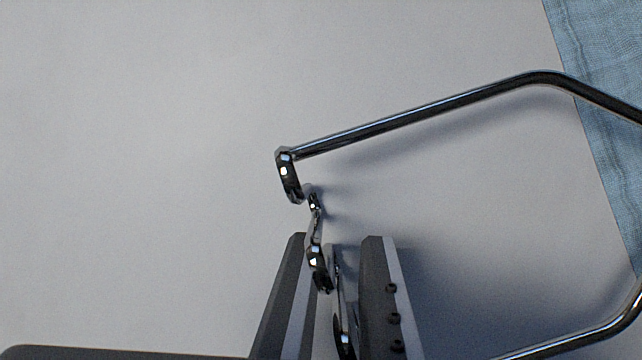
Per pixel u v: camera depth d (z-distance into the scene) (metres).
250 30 0.149
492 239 0.147
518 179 0.145
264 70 0.149
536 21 0.141
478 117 0.144
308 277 0.088
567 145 0.143
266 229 0.153
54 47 0.155
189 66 0.151
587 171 0.143
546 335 0.147
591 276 0.145
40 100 0.157
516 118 0.143
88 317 0.161
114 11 0.152
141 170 0.155
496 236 0.146
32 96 0.157
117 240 0.158
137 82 0.153
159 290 0.158
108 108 0.155
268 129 0.151
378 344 0.068
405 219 0.149
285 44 0.148
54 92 0.156
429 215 0.148
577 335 0.120
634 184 0.141
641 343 0.145
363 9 0.145
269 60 0.149
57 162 0.158
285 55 0.148
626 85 0.139
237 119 0.151
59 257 0.160
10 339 0.164
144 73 0.153
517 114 0.143
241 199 0.153
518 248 0.146
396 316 0.073
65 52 0.155
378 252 0.101
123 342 0.161
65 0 0.154
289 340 0.067
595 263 0.144
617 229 0.143
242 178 0.153
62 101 0.156
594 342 0.119
